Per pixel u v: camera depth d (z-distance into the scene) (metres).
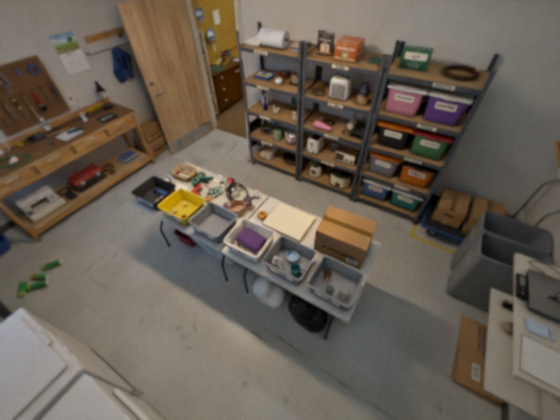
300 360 2.354
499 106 2.566
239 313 2.648
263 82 3.297
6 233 3.403
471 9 2.252
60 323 2.613
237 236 2.252
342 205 3.631
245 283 2.644
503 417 2.031
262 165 4.265
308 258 2.195
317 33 2.999
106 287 2.866
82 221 3.519
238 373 2.294
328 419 2.071
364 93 2.743
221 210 2.473
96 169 3.711
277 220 2.456
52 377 1.483
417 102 2.526
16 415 1.374
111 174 3.900
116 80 3.910
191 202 2.672
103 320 2.626
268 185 3.936
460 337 2.417
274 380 2.254
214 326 2.567
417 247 3.143
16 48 2.916
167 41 3.635
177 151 4.527
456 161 3.091
